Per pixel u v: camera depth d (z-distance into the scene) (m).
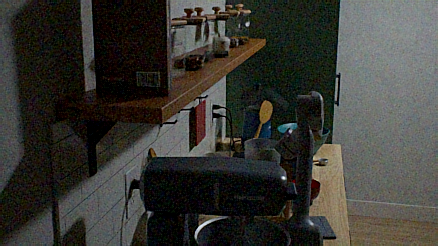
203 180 1.014
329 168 2.169
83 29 1.047
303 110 1.391
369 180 3.845
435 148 3.678
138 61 1.008
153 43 0.992
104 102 0.951
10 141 0.818
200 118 1.949
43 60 0.903
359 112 3.749
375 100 3.702
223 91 2.529
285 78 2.524
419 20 3.512
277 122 2.584
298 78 2.509
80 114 0.941
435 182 3.732
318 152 2.394
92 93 1.041
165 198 1.029
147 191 1.030
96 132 1.073
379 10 3.559
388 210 3.847
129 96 1.009
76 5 1.012
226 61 1.569
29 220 0.884
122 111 0.919
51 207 0.956
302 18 2.440
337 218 1.676
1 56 0.784
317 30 2.436
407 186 3.787
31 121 0.875
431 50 3.537
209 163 1.064
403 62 3.598
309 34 2.449
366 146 3.793
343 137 3.818
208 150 2.252
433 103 3.612
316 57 2.465
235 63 1.638
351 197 3.907
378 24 3.581
